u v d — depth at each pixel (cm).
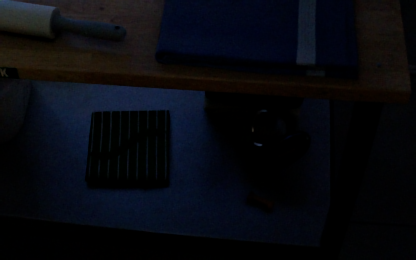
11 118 176.7
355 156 122.4
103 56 120.6
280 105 167.5
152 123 178.4
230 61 112.8
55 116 187.2
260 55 111.5
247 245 155.2
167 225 160.6
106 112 183.4
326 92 108.9
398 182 187.5
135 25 124.0
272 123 162.7
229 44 114.4
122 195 168.0
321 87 108.5
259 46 113.0
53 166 177.1
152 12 125.3
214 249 156.9
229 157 169.1
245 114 173.8
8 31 126.6
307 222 153.8
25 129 186.2
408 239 175.8
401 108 203.0
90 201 168.6
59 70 120.8
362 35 113.1
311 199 157.3
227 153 170.0
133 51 120.1
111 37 119.2
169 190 166.5
